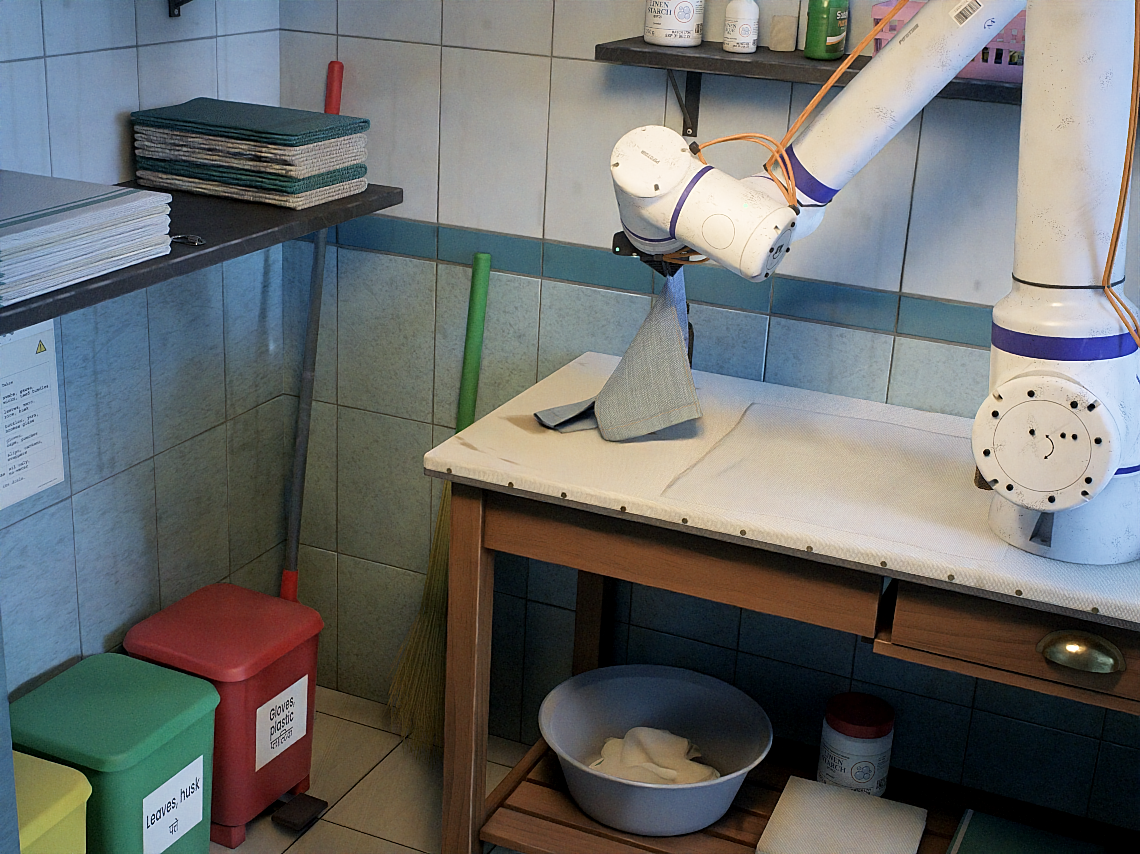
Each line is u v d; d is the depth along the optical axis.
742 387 2.484
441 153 2.650
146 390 2.550
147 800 2.275
